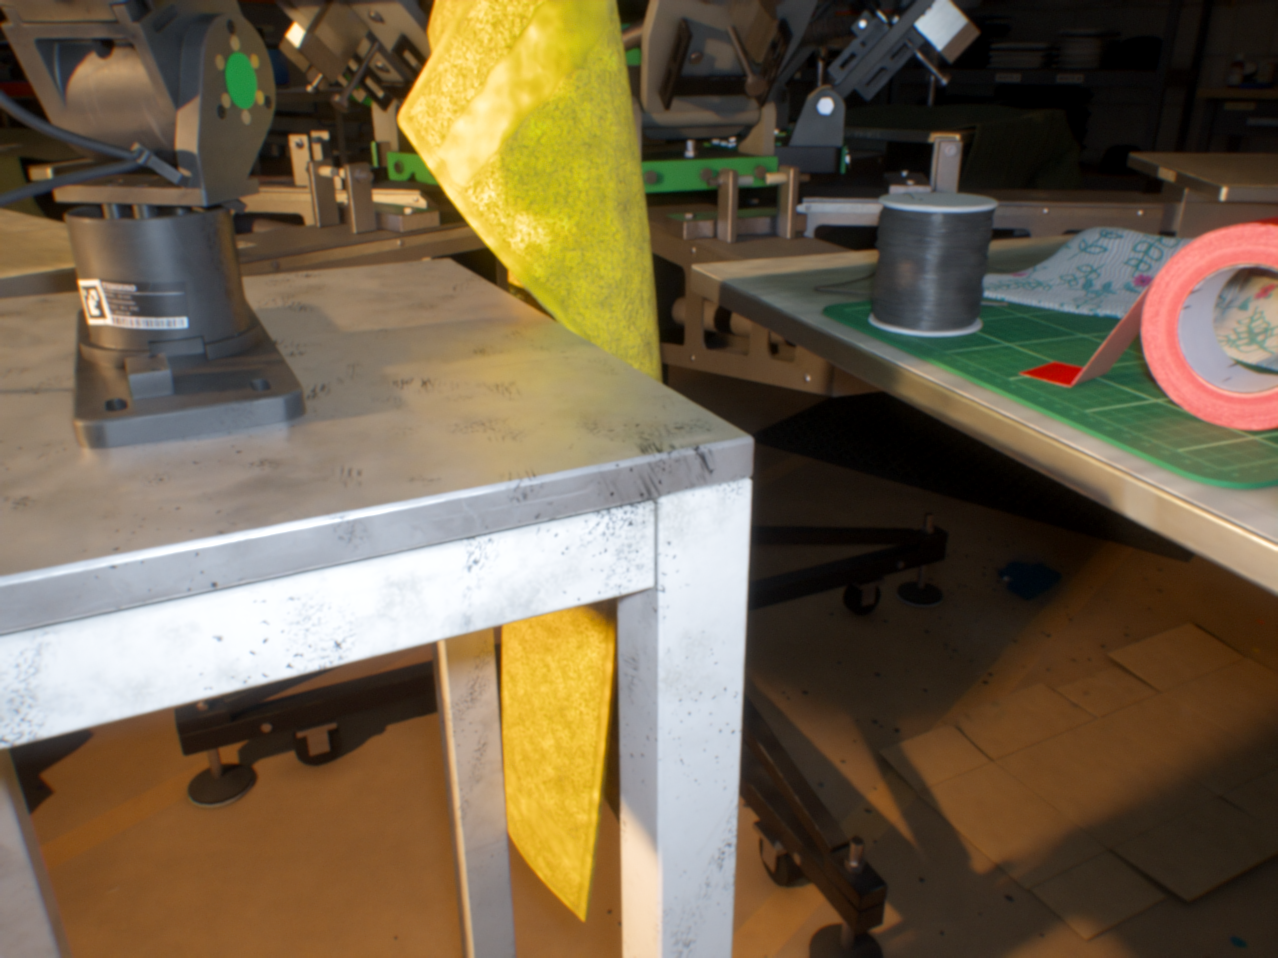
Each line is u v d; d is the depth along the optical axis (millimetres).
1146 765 1593
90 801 1532
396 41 1084
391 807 1517
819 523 2419
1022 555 2262
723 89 1138
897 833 1462
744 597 373
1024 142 2129
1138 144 4621
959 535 2357
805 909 1333
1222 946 1276
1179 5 3938
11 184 1415
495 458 332
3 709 270
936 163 1430
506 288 1290
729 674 384
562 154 506
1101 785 1550
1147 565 2216
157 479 317
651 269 551
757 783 1377
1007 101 4939
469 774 760
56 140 1777
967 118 2288
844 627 1984
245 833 1468
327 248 1074
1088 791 1538
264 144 3835
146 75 369
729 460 348
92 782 1572
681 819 400
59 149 1654
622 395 392
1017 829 1464
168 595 278
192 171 376
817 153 1333
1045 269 670
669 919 418
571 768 688
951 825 1477
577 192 508
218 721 1496
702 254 1070
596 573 342
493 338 470
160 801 1530
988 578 2165
